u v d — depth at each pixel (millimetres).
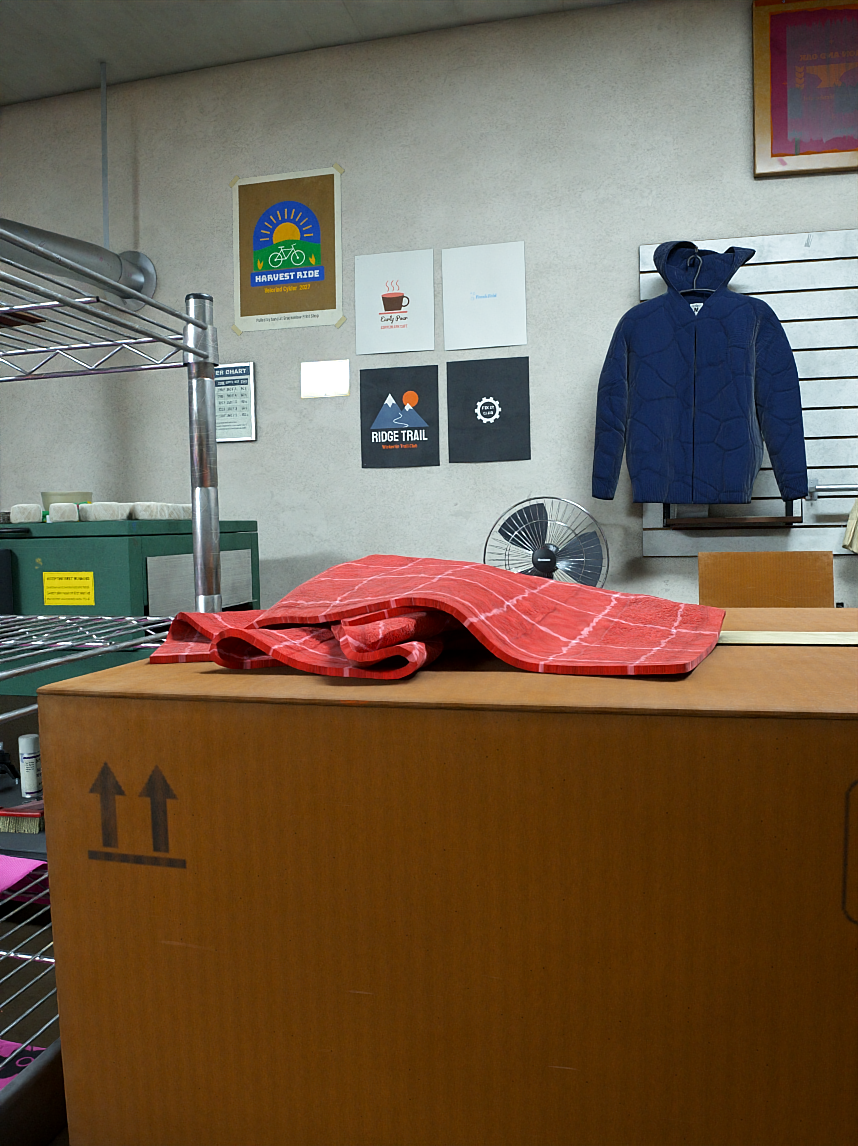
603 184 2949
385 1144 334
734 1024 300
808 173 2787
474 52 3023
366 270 3164
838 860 289
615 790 304
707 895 299
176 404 3382
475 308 3077
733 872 297
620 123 2922
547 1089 317
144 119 3340
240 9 2887
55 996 1943
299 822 334
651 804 302
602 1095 312
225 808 341
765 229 2835
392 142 3113
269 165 3230
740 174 2842
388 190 3128
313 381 3240
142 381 3411
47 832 363
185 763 344
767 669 368
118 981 359
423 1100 329
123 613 2073
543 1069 317
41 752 361
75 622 778
